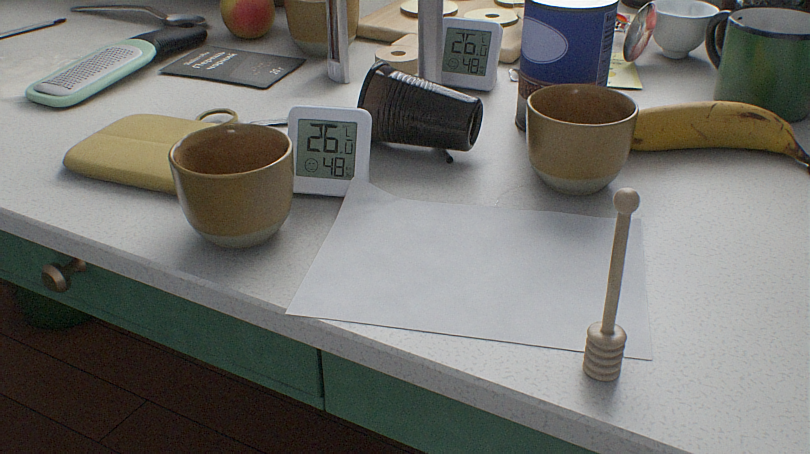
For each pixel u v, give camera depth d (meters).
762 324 0.466
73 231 0.558
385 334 0.460
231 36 0.917
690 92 0.768
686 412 0.406
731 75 0.708
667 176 0.622
